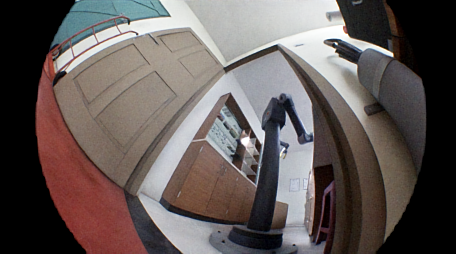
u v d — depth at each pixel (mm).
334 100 183
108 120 455
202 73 1379
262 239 331
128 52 617
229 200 1265
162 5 1062
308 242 363
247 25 1882
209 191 1051
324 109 229
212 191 1084
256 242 310
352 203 64
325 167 773
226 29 2054
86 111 304
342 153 134
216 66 1671
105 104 445
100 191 167
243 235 366
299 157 4001
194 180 945
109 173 367
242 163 1836
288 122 3387
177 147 1178
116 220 115
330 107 183
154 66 841
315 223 462
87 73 292
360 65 101
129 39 609
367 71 85
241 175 1634
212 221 993
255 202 572
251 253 225
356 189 66
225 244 297
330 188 425
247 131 2404
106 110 453
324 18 1116
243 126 2456
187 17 1640
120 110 546
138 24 778
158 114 799
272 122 1030
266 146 865
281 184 3605
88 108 323
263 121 1228
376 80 65
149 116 734
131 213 232
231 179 1410
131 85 641
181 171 992
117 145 481
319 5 946
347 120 134
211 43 2241
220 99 1972
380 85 58
